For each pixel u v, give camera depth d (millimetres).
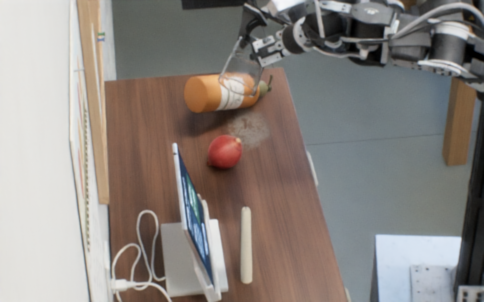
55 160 978
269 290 2114
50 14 1065
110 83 2667
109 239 2279
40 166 825
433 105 4014
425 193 3624
